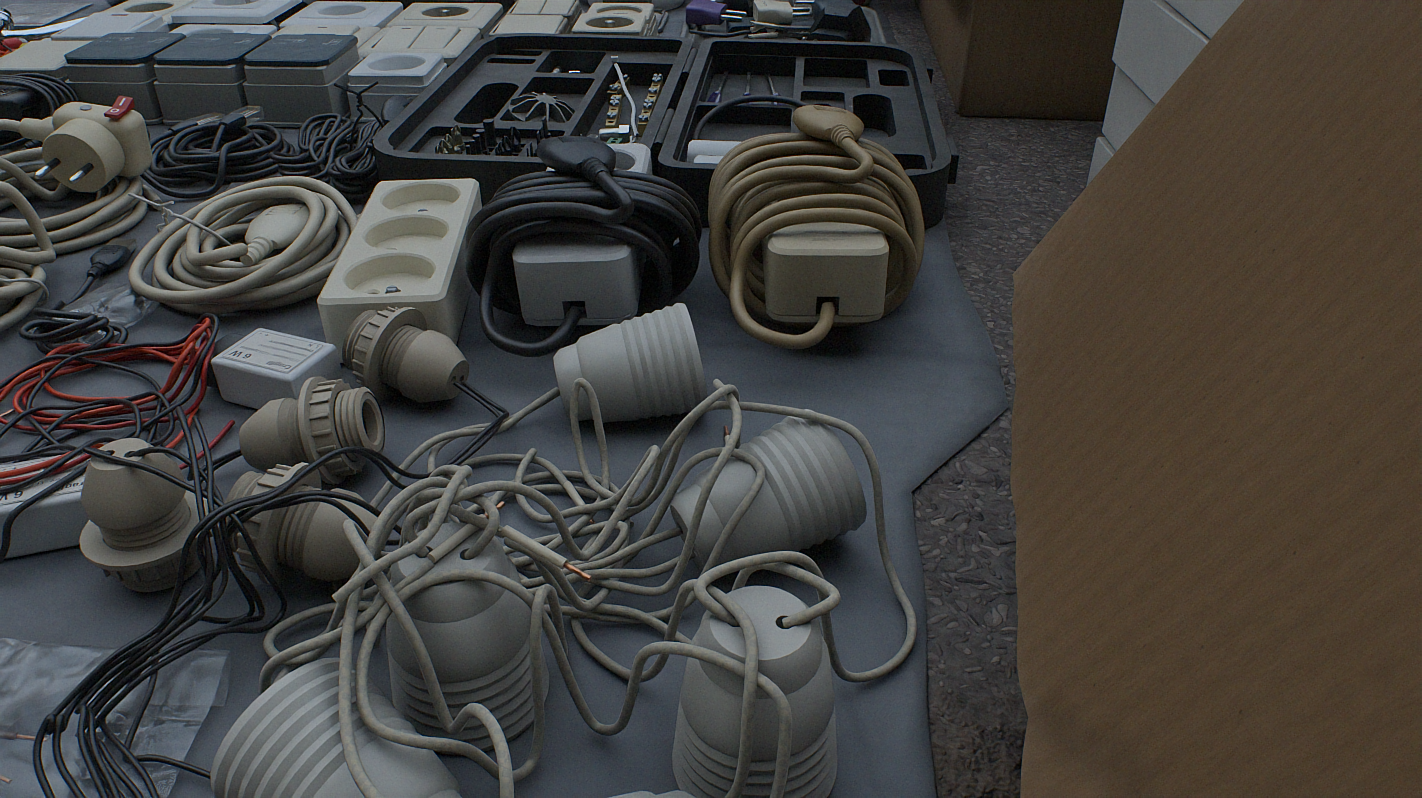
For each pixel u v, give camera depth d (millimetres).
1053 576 223
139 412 409
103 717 289
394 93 715
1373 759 124
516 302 476
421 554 273
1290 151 226
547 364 460
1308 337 184
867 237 448
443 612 265
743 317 439
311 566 325
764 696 246
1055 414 266
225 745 241
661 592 329
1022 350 312
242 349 427
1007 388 449
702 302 508
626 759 286
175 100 712
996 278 536
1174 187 272
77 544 356
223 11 839
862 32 835
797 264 438
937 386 446
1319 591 148
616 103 704
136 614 332
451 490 269
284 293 488
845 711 301
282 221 519
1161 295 247
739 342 476
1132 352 245
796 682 247
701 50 757
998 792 281
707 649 245
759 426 420
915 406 433
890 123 689
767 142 530
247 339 433
